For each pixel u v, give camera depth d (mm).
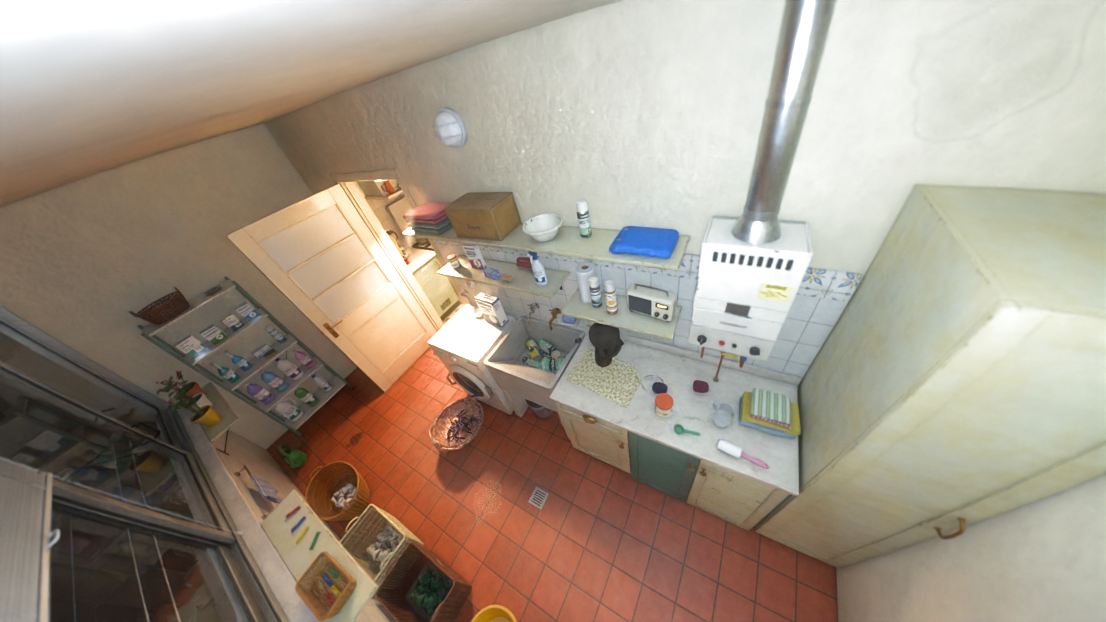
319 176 2637
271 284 2780
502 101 1350
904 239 878
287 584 1251
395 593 1805
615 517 2012
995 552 801
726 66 913
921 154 823
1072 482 641
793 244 990
